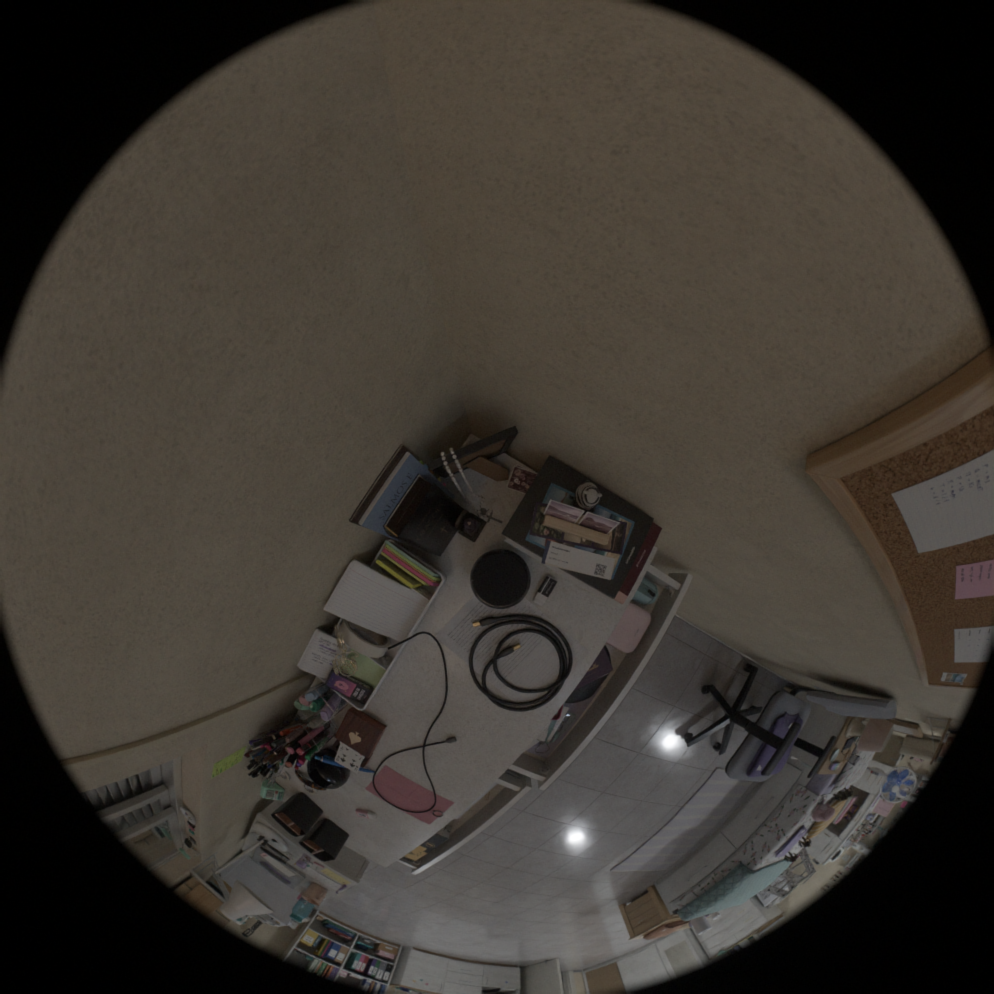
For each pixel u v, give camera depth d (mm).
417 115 71
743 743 635
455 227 168
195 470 129
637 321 173
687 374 184
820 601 265
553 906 590
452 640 496
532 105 55
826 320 70
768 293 89
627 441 318
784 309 88
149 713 85
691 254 103
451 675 480
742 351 134
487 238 169
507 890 696
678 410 224
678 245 104
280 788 368
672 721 1047
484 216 149
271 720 362
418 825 376
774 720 609
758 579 369
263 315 123
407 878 717
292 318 145
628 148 64
